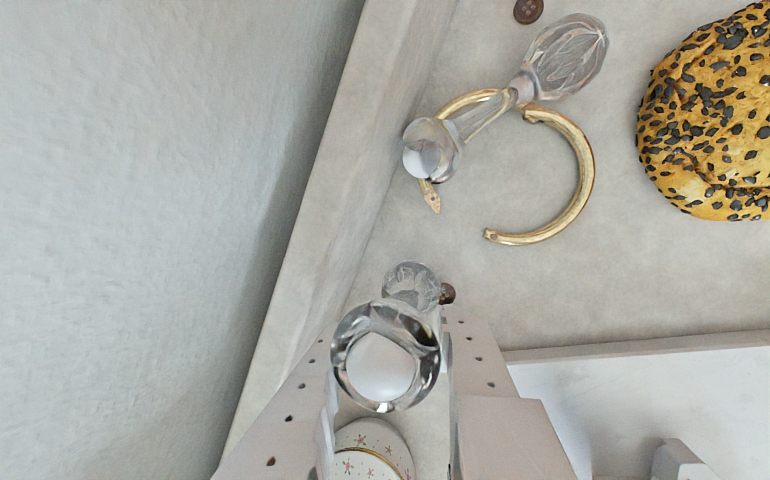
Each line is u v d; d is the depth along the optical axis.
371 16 0.096
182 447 0.139
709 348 0.137
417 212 0.171
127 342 0.086
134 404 0.098
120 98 0.060
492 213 0.163
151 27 0.061
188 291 0.101
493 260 0.166
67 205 0.059
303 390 0.076
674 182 0.133
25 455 0.071
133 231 0.074
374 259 0.180
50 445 0.076
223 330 0.132
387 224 0.175
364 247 0.172
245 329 0.151
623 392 0.147
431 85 0.160
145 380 0.099
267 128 0.106
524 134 0.154
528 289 0.164
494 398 0.058
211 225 0.099
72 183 0.058
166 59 0.066
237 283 0.128
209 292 0.112
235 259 0.119
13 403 0.064
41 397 0.069
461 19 0.153
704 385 0.139
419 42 0.115
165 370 0.106
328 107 0.142
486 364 0.080
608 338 0.159
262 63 0.092
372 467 0.155
